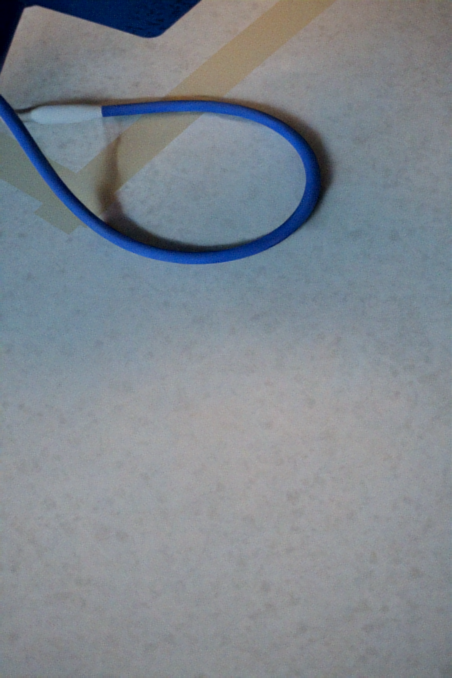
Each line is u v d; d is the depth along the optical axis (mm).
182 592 406
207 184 474
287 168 473
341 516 412
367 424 425
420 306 442
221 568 409
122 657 398
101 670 397
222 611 402
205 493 421
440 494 411
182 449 429
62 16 523
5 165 490
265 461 424
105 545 417
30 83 508
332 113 482
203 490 422
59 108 487
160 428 434
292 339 442
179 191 475
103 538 418
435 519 407
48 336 454
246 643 396
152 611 404
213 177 475
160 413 436
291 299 449
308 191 460
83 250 468
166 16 251
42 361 450
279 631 396
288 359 439
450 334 435
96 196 478
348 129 478
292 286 451
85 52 512
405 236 454
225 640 397
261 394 435
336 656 390
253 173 474
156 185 477
